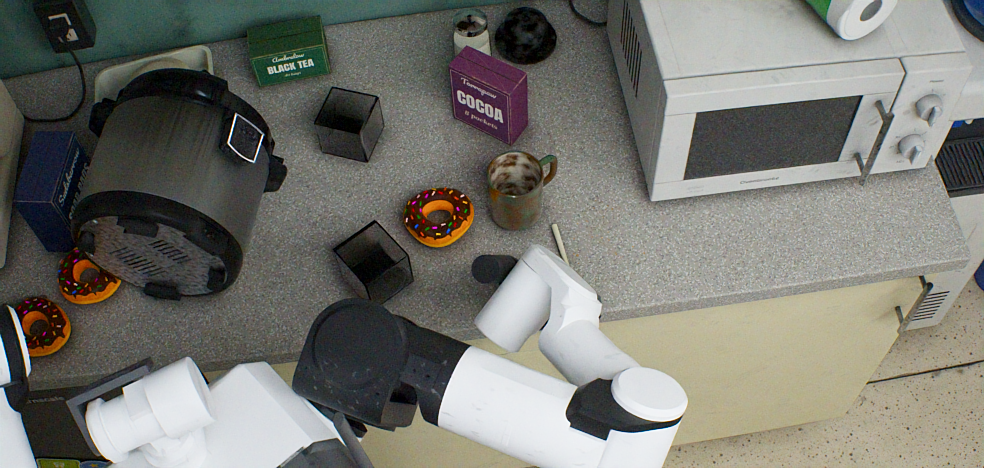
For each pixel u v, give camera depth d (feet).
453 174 5.402
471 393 3.390
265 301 5.062
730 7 4.757
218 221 4.569
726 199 5.267
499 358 3.499
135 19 5.711
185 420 3.056
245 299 5.072
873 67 4.563
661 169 4.980
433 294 5.051
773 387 6.513
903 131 4.950
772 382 6.435
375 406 3.300
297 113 5.645
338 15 5.939
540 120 5.559
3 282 5.168
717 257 5.098
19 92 5.833
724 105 4.605
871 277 5.059
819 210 5.214
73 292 4.987
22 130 5.609
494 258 4.081
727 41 4.650
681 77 4.565
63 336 4.907
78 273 5.098
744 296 5.037
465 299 5.031
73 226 4.579
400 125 5.575
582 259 5.120
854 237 5.126
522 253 5.149
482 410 3.379
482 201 5.311
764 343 5.891
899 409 7.761
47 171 4.911
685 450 7.689
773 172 5.125
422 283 5.084
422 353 3.452
